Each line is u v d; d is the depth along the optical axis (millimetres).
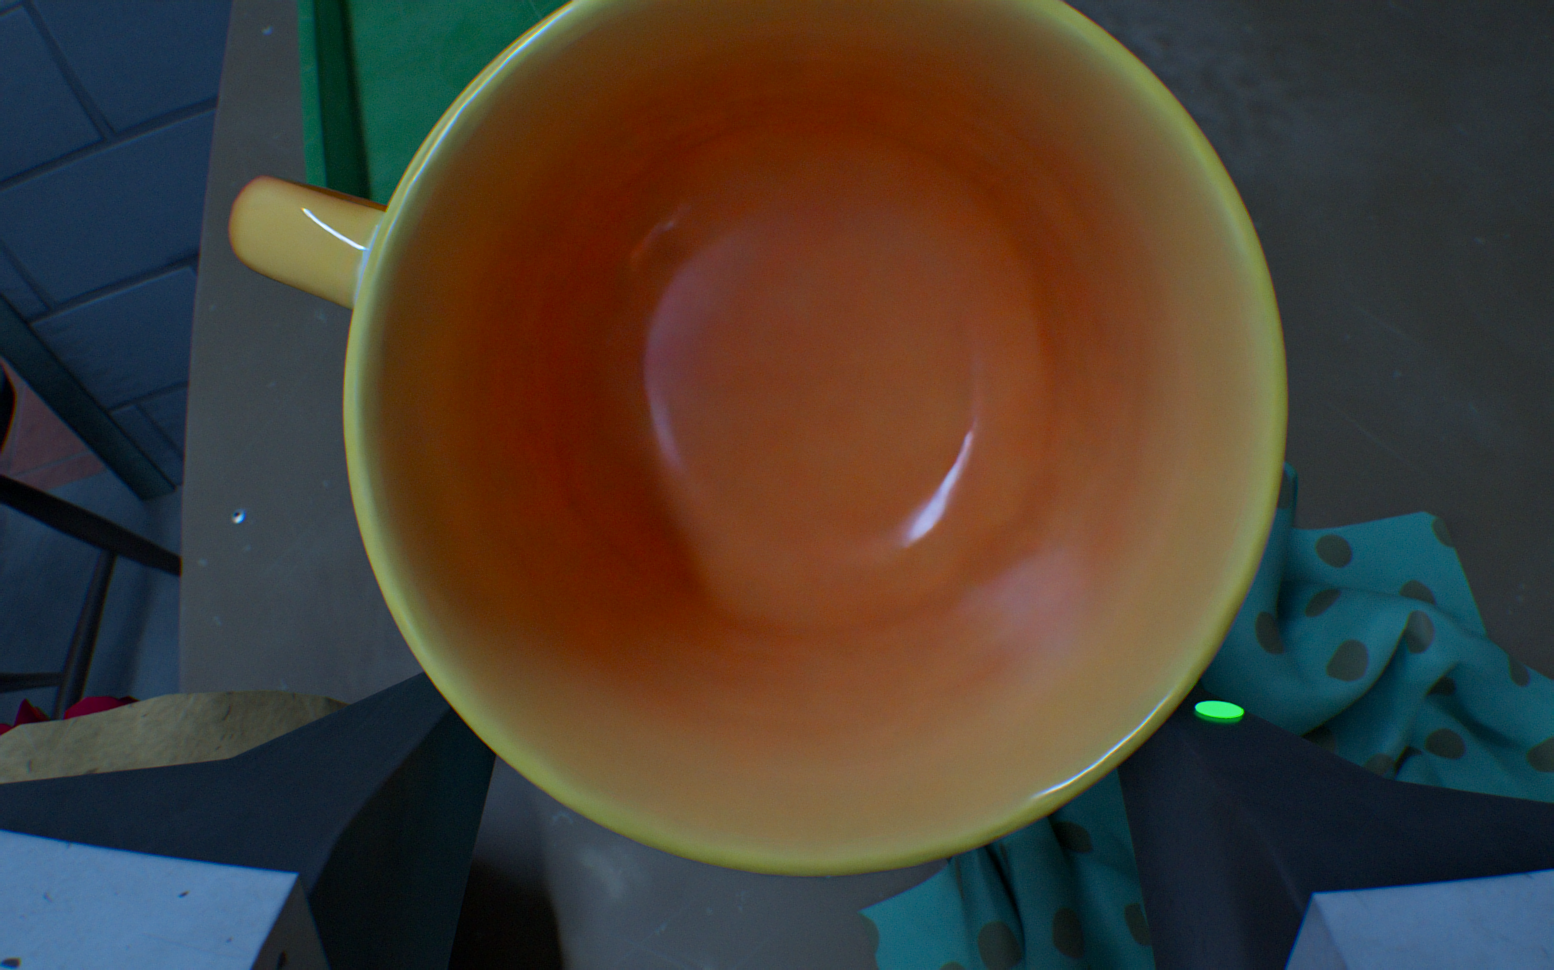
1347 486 401
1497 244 455
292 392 470
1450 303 440
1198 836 101
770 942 338
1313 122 502
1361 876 80
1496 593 372
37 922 70
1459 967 67
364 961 89
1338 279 451
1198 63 529
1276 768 99
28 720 250
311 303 497
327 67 541
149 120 1070
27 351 1257
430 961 106
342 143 521
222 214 538
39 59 963
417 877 103
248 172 553
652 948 340
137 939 70
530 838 362
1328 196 476
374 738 106
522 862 358
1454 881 75
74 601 1485
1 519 1577
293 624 411
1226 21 546
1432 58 523
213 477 451
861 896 343
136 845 82
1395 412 415
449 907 113
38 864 76
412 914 101
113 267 1212
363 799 92
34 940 68
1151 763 117
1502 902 72
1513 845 81
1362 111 504
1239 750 104
